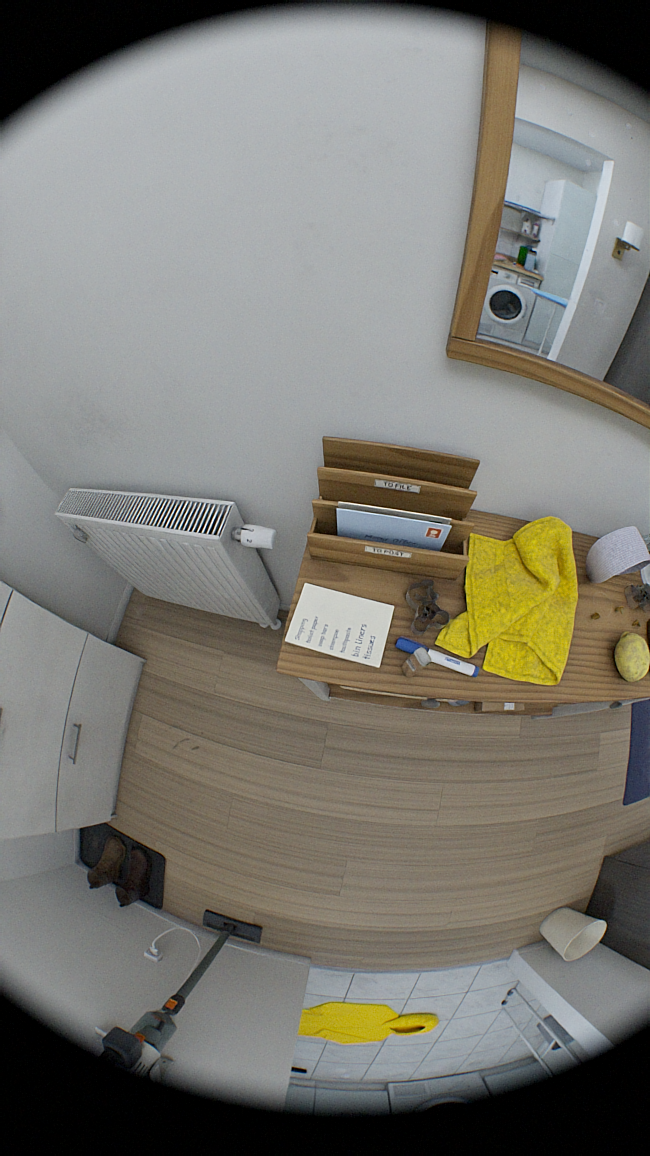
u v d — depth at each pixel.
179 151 0.105
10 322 0.255
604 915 0.425
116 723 0.981
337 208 0.204
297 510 0.731
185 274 0.277
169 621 1.334
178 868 0.797
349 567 0.553
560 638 0.461
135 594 1.391
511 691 0.450
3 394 0.419
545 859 0.795
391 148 0.126
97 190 0.113
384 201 0.191
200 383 0.448
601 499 0.499
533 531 0.516
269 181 0.170
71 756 0.694
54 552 0.881
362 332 0.351
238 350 0.392
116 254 0.223
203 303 0.321
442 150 0.117
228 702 1.182
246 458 0.601
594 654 0.469
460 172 0.138
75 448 0.614
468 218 0.189
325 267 0.275
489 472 0.524
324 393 0.448
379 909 0.754
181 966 0.332
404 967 0.550
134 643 1.277
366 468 0.532
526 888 0.729
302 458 0.581
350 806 0.997
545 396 0.366
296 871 0.849
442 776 1.046
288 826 0.950
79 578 1.033
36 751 0.539
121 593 1.324
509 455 0.480
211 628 1.327
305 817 0.972
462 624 0.487
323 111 0.082
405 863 0.868
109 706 0.949
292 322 0.348
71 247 0.182
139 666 1.201
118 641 1.275
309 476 0.623
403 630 0.502
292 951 0.613
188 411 0.504
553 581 0.473
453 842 0.902
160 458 0.628
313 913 0.742
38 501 0.767
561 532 0.494
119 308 0.308
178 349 0.388
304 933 0.678
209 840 0.890
